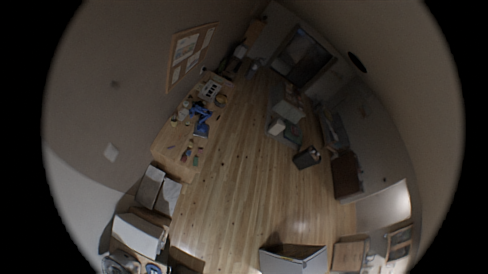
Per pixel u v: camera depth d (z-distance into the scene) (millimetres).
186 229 1160
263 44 4082
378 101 2847
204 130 1194
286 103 3158
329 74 4399
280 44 3840
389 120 2335
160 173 1006
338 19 855
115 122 367
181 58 743
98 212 216
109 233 256
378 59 778
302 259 820
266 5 2723
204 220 1344
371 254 978
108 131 327
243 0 1035
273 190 2106
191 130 1195
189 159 1043
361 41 844
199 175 1656
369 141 2820
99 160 280
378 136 2574
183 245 1007
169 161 1000
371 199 2718
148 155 915
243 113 2741
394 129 2113
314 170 2943
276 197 2055
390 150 2074
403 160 1606
